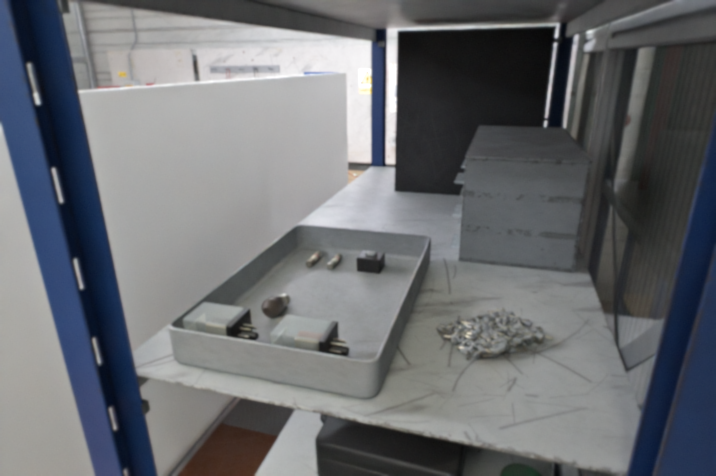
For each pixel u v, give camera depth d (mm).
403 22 955
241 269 546
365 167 3412
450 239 738
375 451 692
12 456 684
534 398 390
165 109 913
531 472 653
